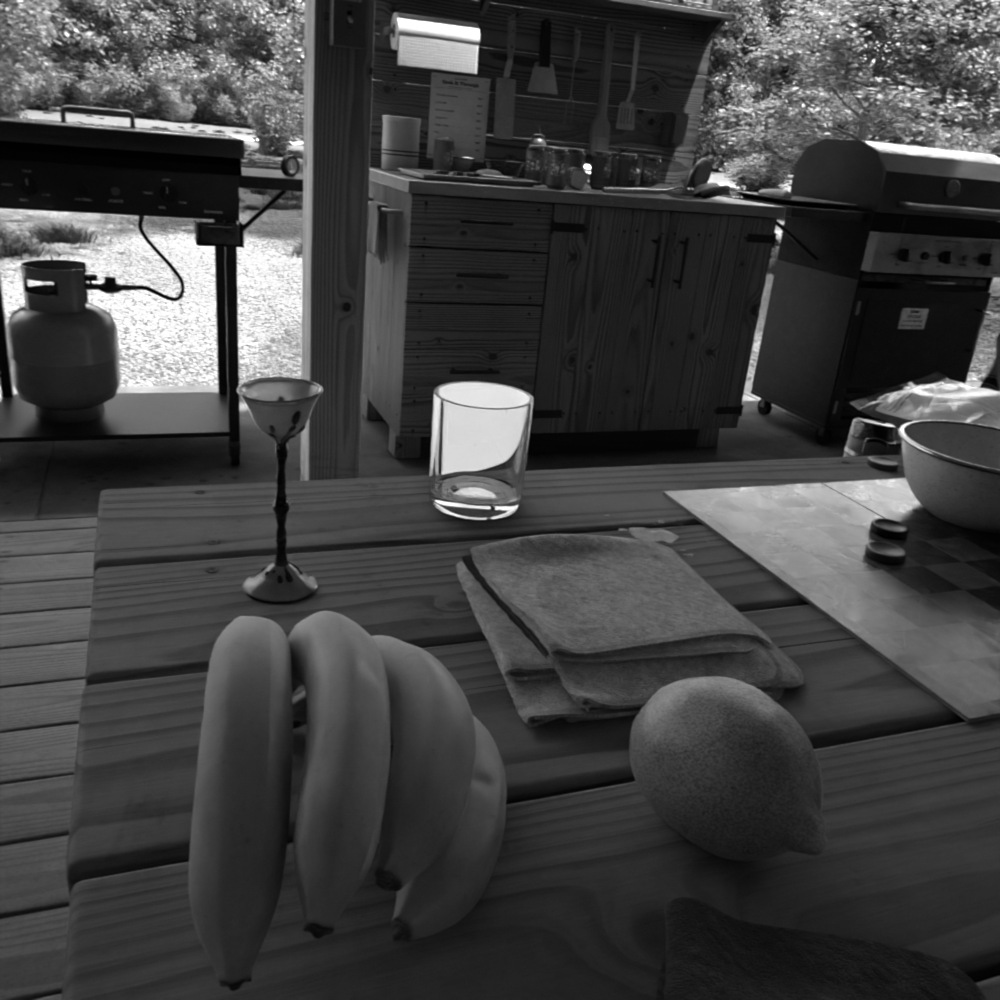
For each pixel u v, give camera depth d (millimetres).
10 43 22210
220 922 308
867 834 439
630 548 656
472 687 526
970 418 1032
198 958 343
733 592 670
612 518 782
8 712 1651
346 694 359
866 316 3432
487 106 3243
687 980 332
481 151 3296
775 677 544
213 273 6211
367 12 2089
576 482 857
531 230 2847
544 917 375
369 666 381
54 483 2635
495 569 608
